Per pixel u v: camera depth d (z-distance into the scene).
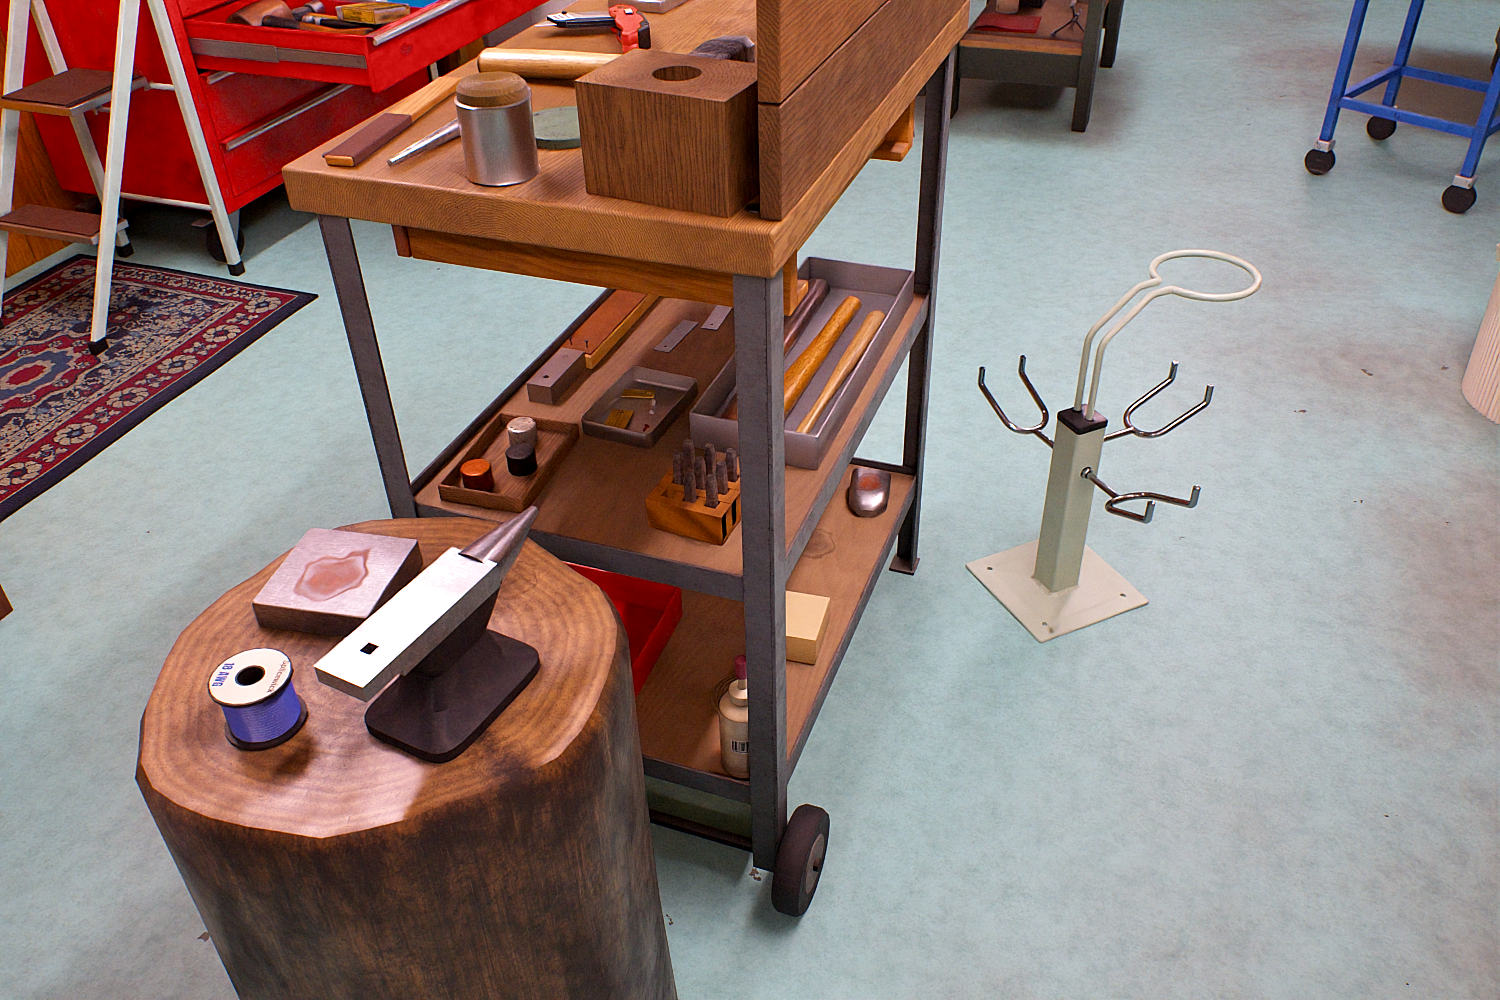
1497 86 2.755
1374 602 1.822
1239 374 2.360
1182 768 1.575
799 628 1.493
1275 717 1.642
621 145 0.938
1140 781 1.559
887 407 2.295
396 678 0.921
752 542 1.123
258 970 0.919
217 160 2.692
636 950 1.064
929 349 1.674
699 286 1.113
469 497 1.275
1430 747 1.593
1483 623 1.780
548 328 2.579
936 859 1.471
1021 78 3.437
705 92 0.895
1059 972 1.346
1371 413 2.238
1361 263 2.732
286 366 2.476
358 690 0.778
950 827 1.508
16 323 2.642
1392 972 1.336
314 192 1.043
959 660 1.745
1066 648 1.759
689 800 1.552
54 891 1.464
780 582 1.162
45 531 2.046
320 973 0.895
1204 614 1.810
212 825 0.818
